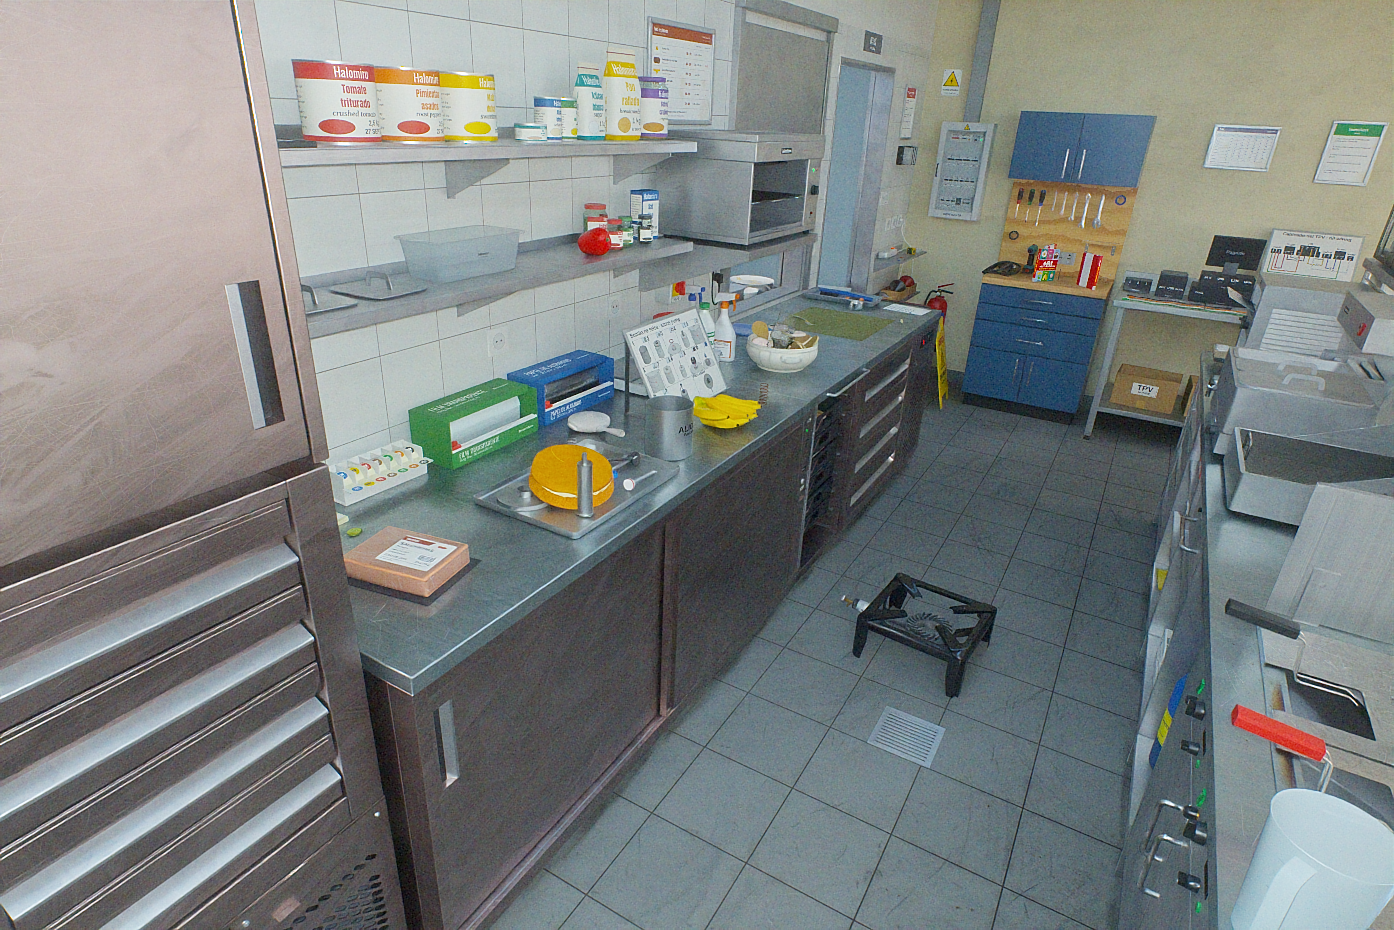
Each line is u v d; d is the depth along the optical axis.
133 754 1.053
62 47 0.799
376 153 1.573
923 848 2.138
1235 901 0.993
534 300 2.480
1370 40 4.203
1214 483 2.245
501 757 1.683
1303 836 0.971
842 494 3.435
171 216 0.925
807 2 3.582
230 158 0.966
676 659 2.284
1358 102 4.308
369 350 1.991
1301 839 0.973
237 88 0.953
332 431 1.955
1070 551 3.672
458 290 1.859
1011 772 2.402
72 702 0.968
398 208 1.962
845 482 3.408
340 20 1.716
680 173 2.725
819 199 4.256
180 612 1.056
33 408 0.854
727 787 2.303
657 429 2.169
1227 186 4.724
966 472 4.453
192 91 0.912
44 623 0.919
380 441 2.092
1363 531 1.518
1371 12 4.166
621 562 1.924
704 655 2.462
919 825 2.207
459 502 1.925
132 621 1.019
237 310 1.019
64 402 0.877
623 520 1.876
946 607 3.205
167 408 0.974
